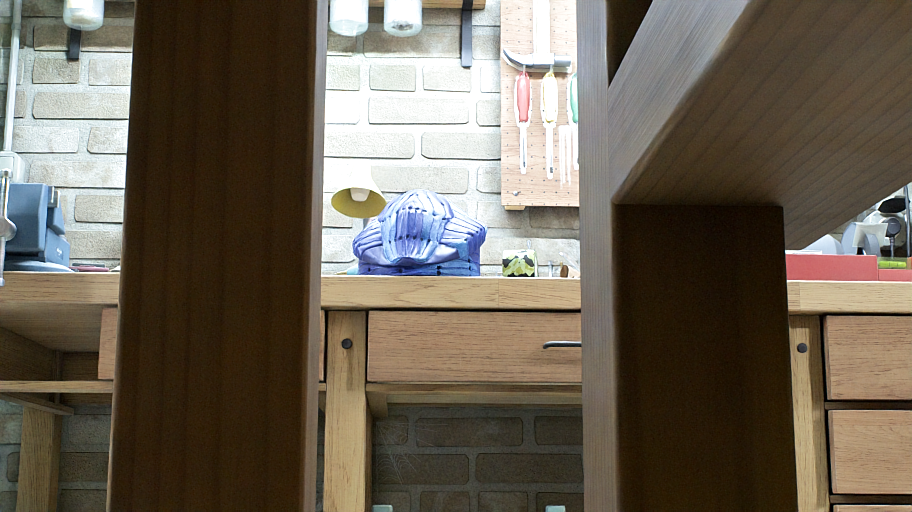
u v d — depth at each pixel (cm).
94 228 256.2
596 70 26.8
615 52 25.4
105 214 256.5
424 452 250.0
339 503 185.8
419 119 263.1
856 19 15.3
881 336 191.5
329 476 186.5
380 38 266.4
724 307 24.5
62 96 260.9
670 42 19.5
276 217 33.1
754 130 19.9
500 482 249.2
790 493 23.8
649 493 23.7
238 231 33.0
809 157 21.4
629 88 23.0
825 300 191.3
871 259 196.8
